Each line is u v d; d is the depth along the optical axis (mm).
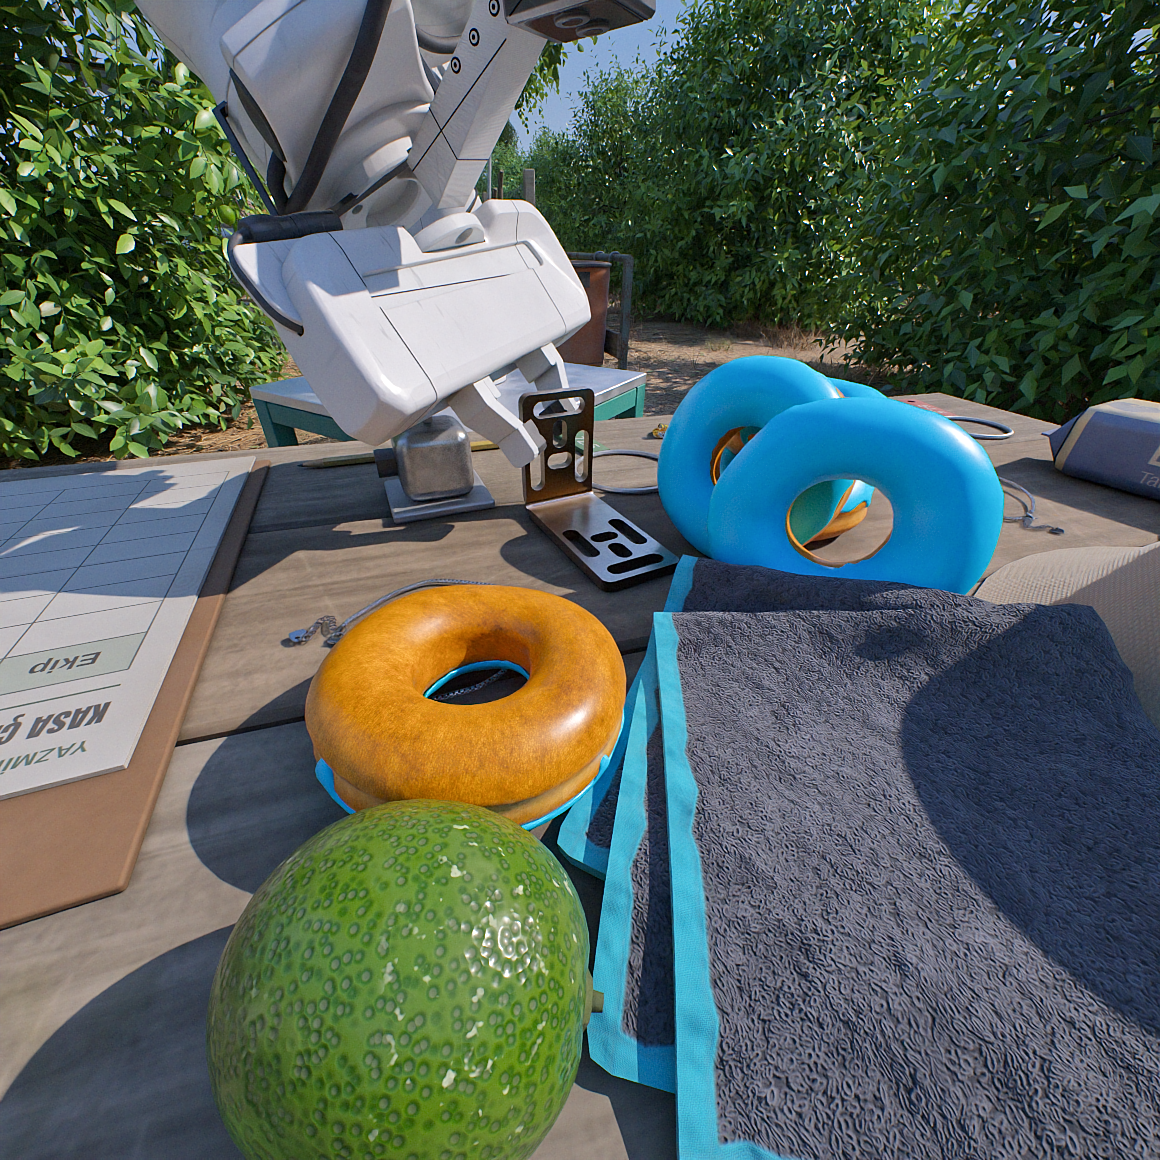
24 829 137
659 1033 99
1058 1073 88
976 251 2291
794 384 213
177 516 289
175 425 1942
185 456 386
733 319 6115
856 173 3414
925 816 128
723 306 5995
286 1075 64
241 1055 67
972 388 2344
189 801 148
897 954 102
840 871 116
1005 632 158
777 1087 90
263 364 3202
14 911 120
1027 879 115
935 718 153
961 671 159
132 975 113
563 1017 74
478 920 74
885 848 121
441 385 215
